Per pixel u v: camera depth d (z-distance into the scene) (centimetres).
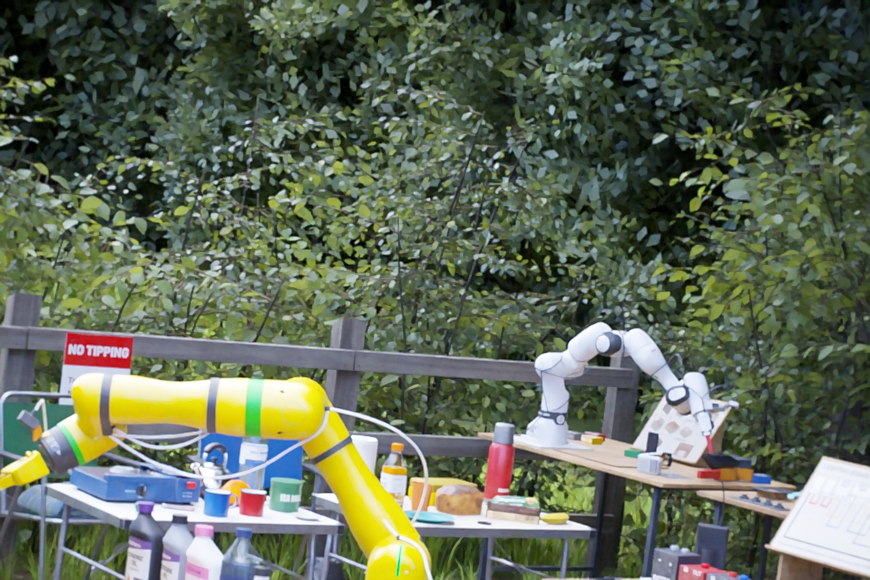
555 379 1007.8
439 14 1887.3
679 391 966.8
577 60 1668.5
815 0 1599.5
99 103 2322.5
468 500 814.5
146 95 2256.6
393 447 797.4
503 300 1159.2
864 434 1033.4
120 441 512.0
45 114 2475.0
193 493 758.7
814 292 1048.6
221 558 500.8
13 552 924.0
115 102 2309.6
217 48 2070.4
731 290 1155.3
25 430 898.7
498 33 1723.8
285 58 2028.0
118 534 993.3
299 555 957.3
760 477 962.0
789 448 1043.8
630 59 1607.5
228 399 495.3
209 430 498.2
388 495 517.9
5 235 1048.7
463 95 1773.9
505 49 1893.0
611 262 1632.0
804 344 1154.5
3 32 2352.2
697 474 946.1
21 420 505.2
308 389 498.2
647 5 1602.8
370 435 1019.7
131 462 903.1
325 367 1003.5
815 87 1546.7
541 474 1134.6
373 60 1989.7
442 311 1097.3
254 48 2066.3
